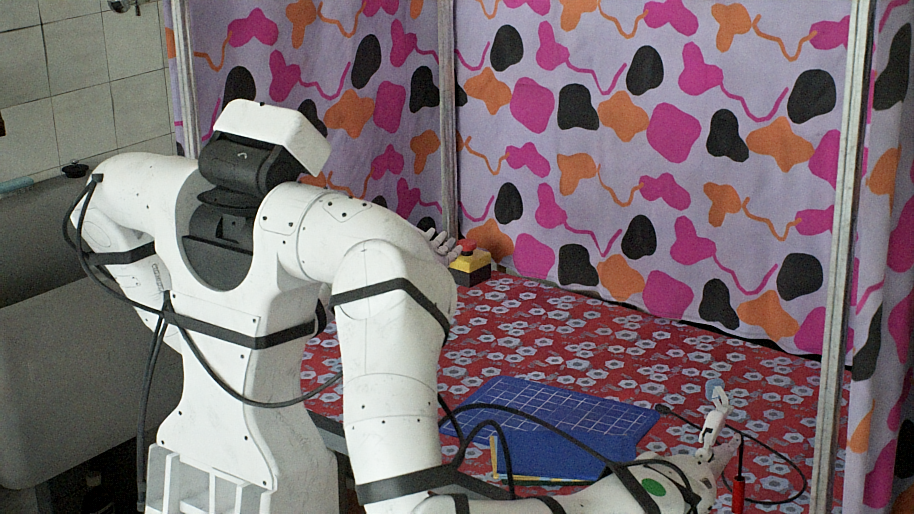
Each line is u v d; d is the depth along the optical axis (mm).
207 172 1526
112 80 2899
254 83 2281
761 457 1992
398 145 2606
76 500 3065
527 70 2529
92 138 2889
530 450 1983
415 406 1309
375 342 1328
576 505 1424
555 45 2466
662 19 2294
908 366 1661
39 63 2747
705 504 1534
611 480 1481
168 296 1562
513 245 2682
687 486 1508
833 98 2150
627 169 2450
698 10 2257
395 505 1289
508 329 2438
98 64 2861
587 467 1935
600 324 2450
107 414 2363
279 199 1454
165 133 3044
